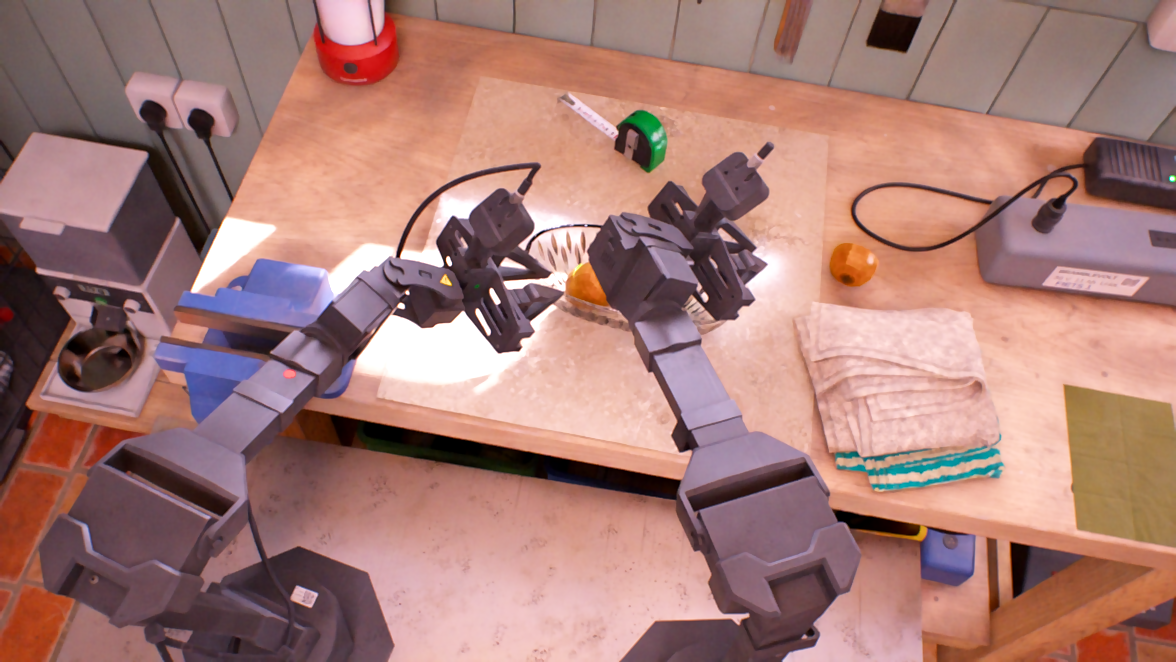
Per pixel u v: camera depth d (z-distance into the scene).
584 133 1.249
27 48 1.560
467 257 0.889
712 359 1.086
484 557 1.072
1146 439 1.067
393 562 1.063
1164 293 1.136
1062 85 1.256
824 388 1.042
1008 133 1.296
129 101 1.632
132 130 1.700
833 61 1.291
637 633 1.038
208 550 0.629
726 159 0.865
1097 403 1.087
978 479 1.031
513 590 1.055
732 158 0.862
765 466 0.679
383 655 1.003
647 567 1.076
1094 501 1.025
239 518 0.645
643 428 1.037
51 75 1.608
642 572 1.073
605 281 0.834
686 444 0.732
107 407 1.769
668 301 0.784
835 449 1.022
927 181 1.244
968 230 1.142
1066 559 1.811
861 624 1.056
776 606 0.614
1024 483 1.032
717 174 0.865
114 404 1.783
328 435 1.389
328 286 1.057
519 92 1.280
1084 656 1.814
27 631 1.731
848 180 1.237
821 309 1.085
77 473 1.891
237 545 1.063
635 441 1.029
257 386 0.726
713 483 0.671
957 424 1.011
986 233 1.158
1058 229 1.119
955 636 1.575
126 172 1.598
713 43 1.302
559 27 1.326
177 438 0.668
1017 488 1.028
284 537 1.071
